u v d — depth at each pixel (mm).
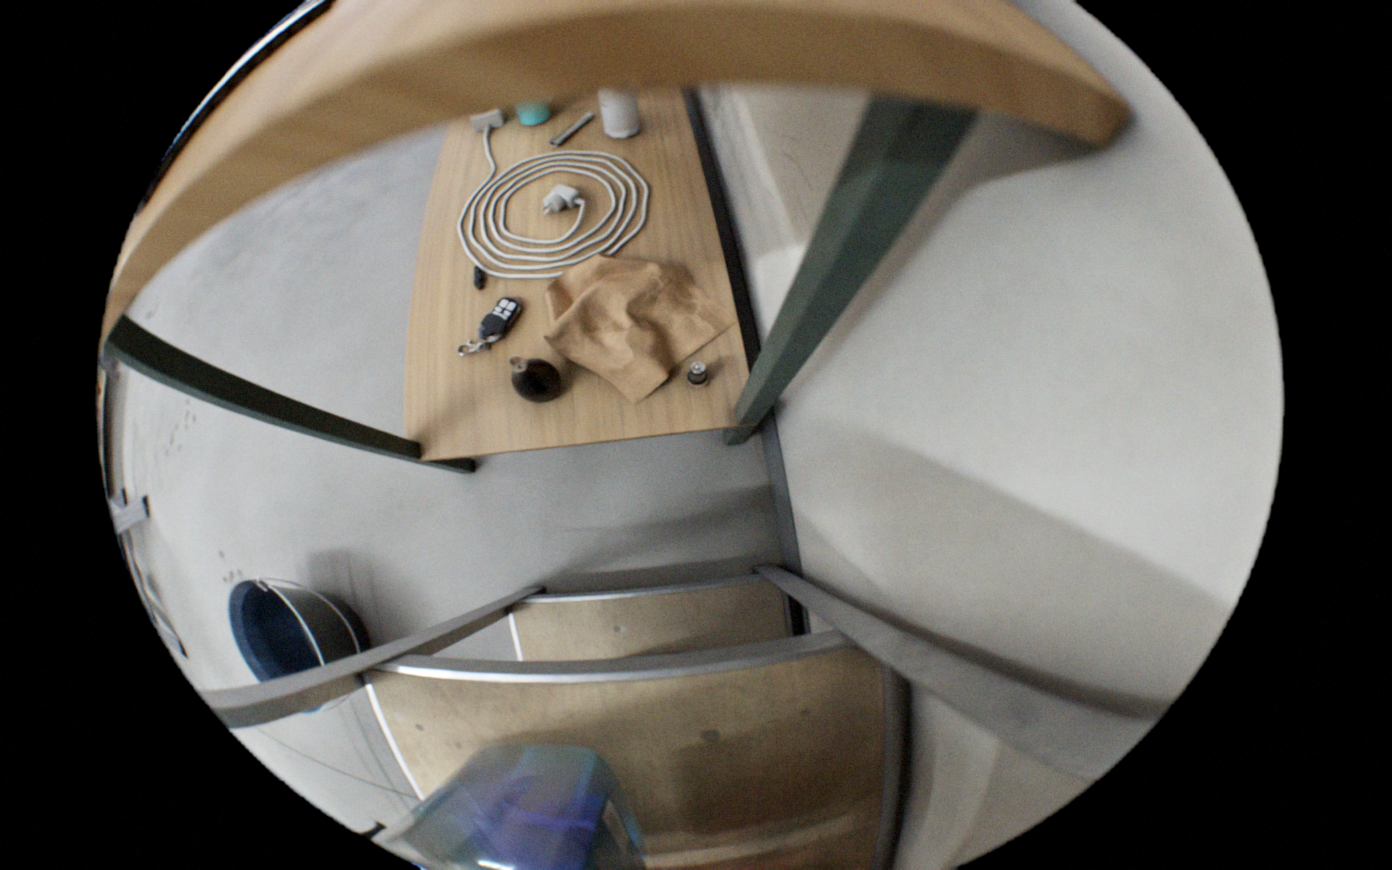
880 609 398
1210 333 79
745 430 748
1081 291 144
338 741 669
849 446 454
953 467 269
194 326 980
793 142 438
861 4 62
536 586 826
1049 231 153
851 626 348
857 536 454
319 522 840
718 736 297
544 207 761
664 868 241
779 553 849
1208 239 67
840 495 497
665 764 288
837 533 519
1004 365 207
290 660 651
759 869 239
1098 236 125
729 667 316
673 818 269
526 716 298
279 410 365
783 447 745
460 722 292
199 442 875
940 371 272
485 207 794
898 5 64
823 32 70
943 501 283
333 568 813
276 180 78
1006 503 214
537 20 61
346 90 62
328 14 87
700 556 847
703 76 84
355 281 1002
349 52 61
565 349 667
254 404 326
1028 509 195
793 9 64
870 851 240
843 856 241
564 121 866
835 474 507
